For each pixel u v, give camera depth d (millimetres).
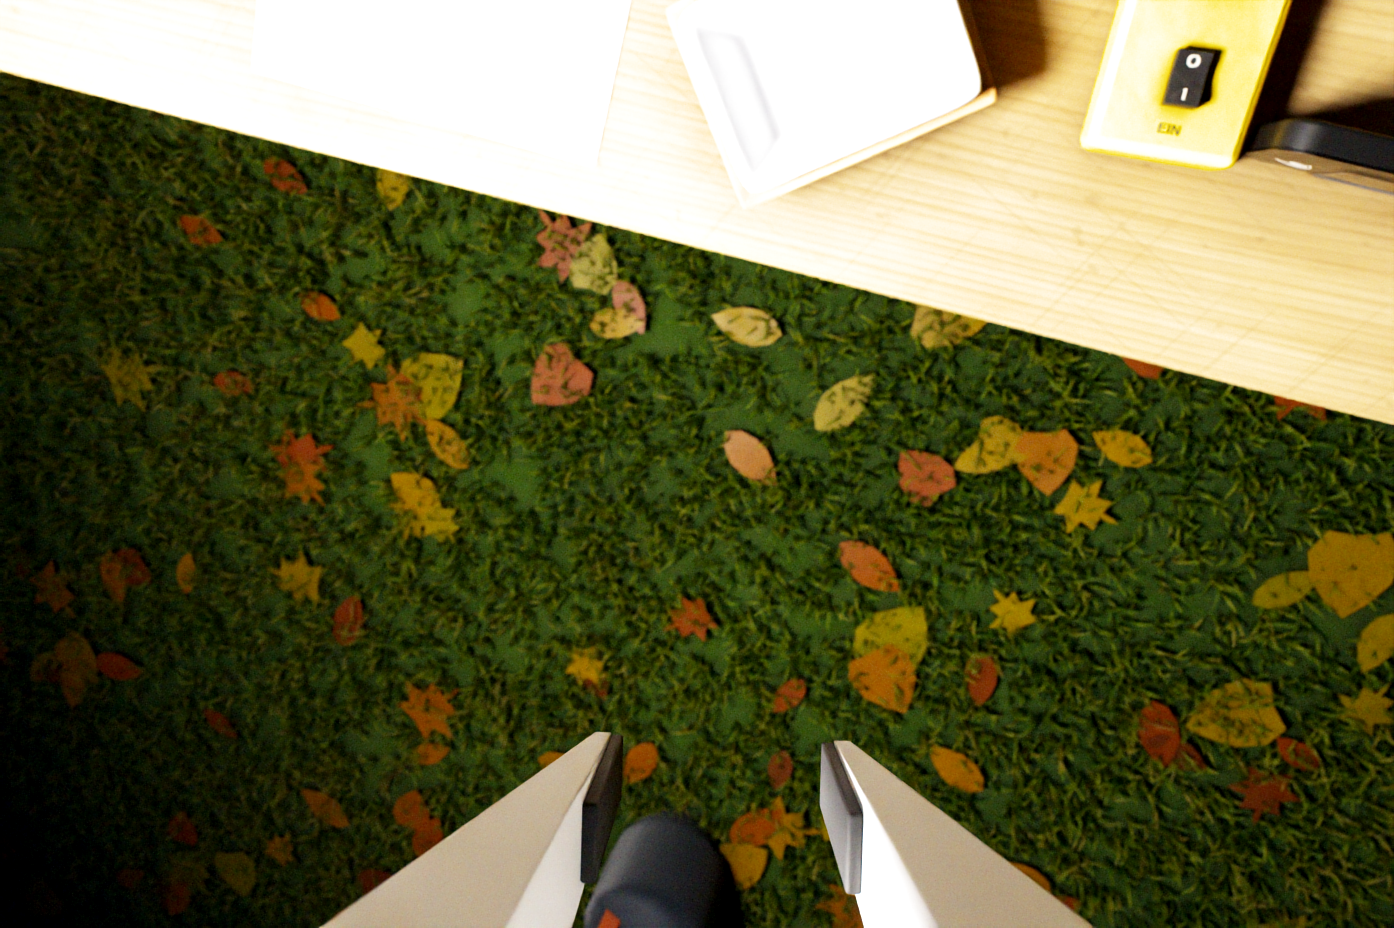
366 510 1495
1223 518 1192
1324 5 411
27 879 1900
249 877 1741
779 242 492
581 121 499
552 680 1497
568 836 110
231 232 1378
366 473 1477
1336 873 1274
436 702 1534
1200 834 1284
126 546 1589
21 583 1709
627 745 1496
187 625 1631
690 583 1368
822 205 482
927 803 116
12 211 1502
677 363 1311
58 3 553
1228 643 1211
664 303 1293
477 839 98
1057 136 449
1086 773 1329
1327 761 1245
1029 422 1199
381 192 1310
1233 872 1316
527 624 1446
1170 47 403
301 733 1648
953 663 1296
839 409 1255
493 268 1338
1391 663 1183
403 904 80
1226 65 400
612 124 497
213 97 546
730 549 1366
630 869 1362
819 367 1266
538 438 1350
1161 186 444
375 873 1663
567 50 491
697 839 1442
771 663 1399
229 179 1383
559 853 103
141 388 1508
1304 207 433
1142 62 406
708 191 494
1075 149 448
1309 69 418
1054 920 81
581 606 1449
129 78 555
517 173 516
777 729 1394
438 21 503
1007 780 1360
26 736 1810
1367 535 1142
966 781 1351
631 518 1378
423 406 1398
